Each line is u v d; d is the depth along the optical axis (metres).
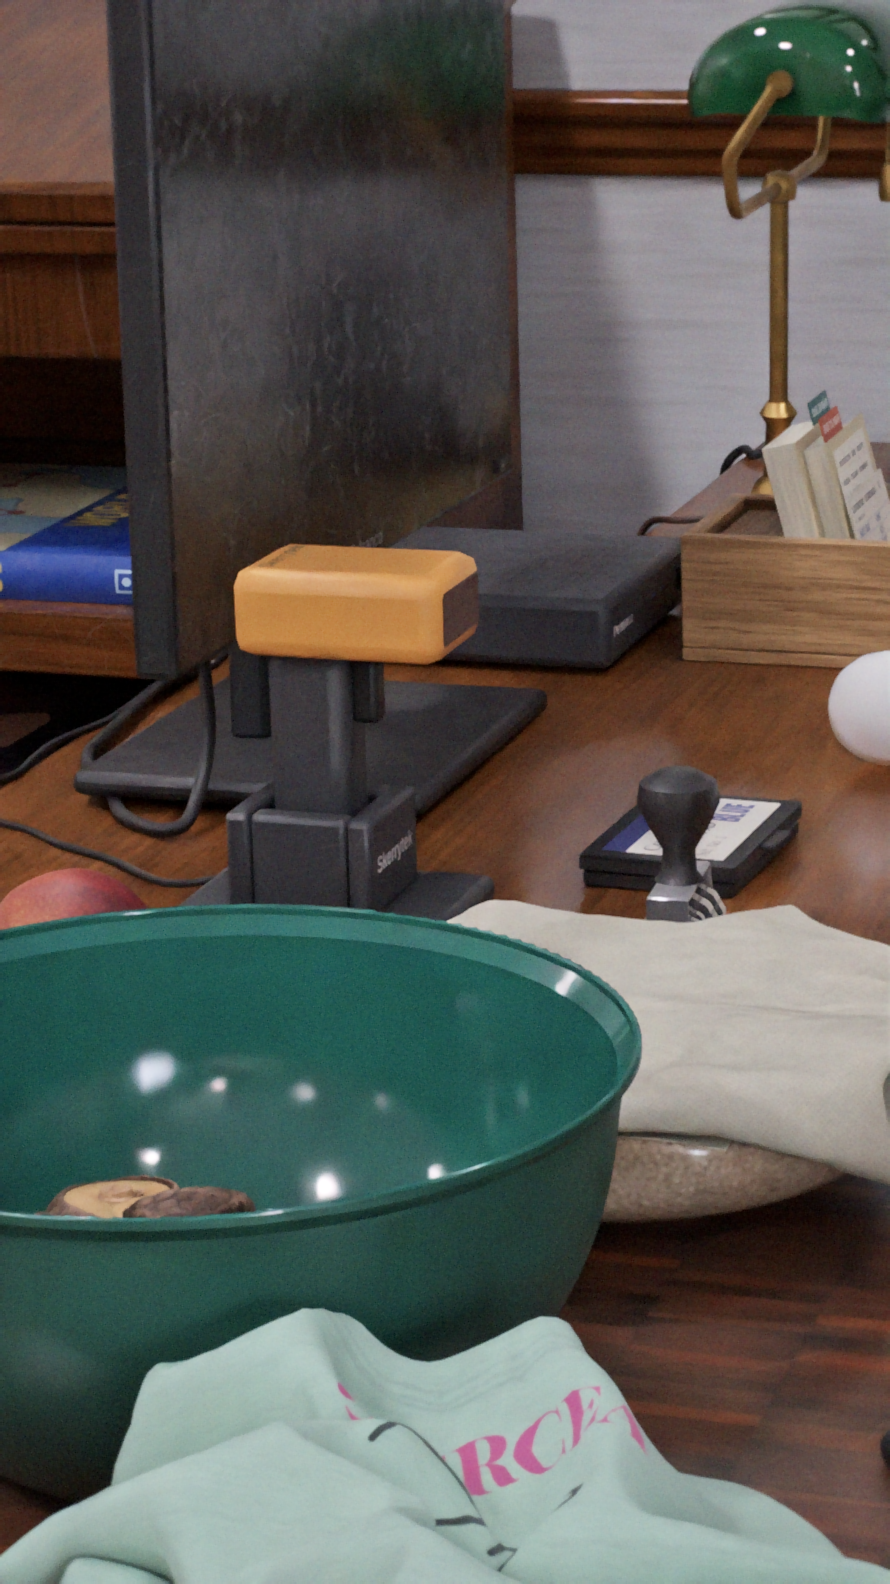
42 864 1.781
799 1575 0.903
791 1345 1.229
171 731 1.944
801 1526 0.967
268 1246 1.017
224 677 2.122
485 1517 0.959
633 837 1.739
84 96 2.563
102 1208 1.223
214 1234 1.011
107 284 2.377
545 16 2.773
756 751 1.939
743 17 2.726
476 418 2.081
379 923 1.260
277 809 1.650
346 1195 1.258
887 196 2.419
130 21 1.588
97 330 2.389
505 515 2.818
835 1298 1.265
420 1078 1.254
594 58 2.770
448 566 1.606
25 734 2.673
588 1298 1.271
